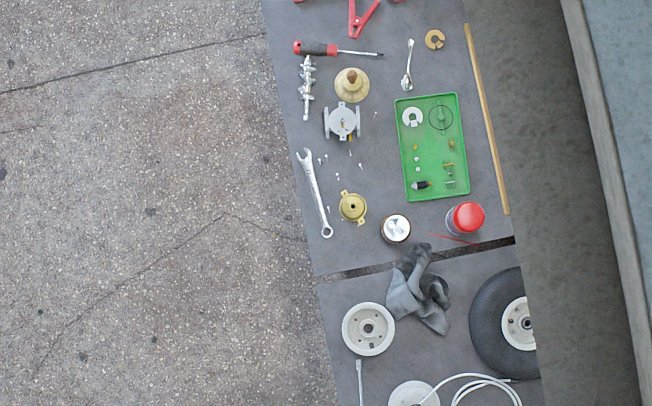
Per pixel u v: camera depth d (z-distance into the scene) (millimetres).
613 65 565
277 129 3236
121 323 3214
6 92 3275
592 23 567
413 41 2349
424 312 2290
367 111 2344
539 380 2291
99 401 3201
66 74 3272
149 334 3209
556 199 619
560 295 622
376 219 2328
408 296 2251
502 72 637
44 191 3250
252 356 3193
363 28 2357
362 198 2330
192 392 3192
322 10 2363
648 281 556
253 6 3264
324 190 2336
